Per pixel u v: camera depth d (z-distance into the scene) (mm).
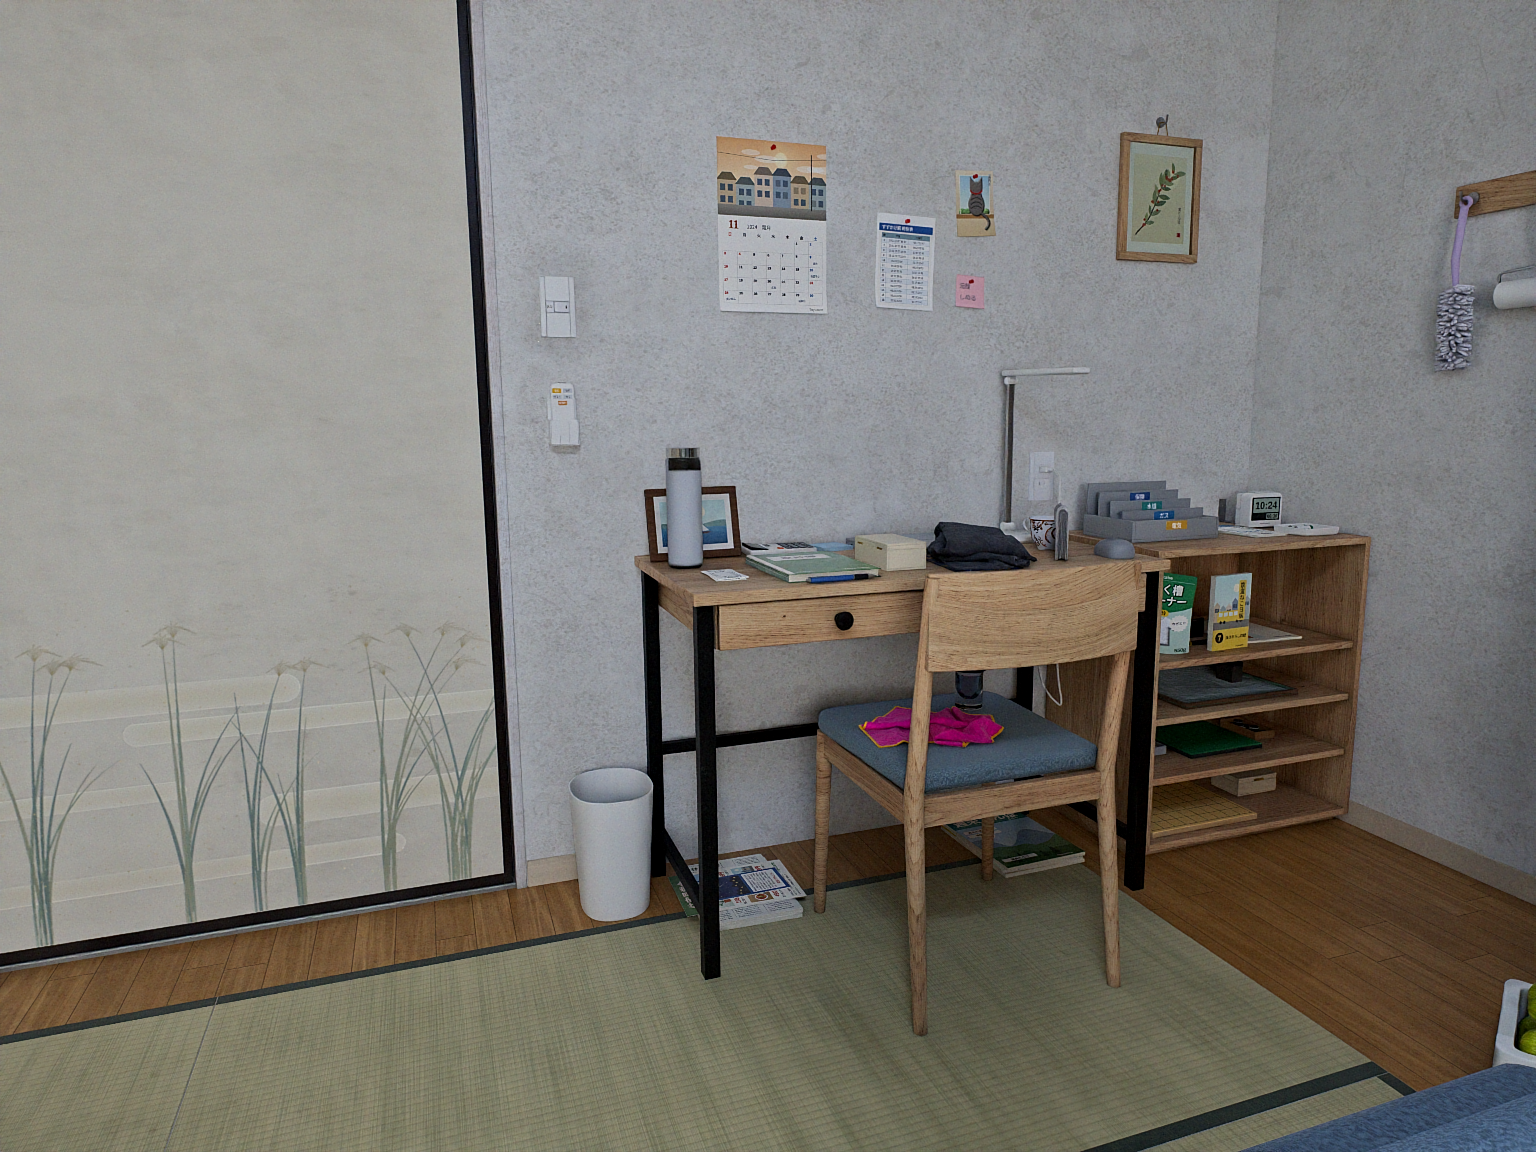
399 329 1949
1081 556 2063
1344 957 1860
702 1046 1616
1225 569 2694
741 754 2300
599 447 2089
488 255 1954
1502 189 2013
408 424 1979
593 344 2055
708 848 1767
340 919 2032
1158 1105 1470
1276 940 1921
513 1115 1461
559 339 2030
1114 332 2486
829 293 2215
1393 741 2335
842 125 2171
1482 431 2096
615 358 2074
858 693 2382
